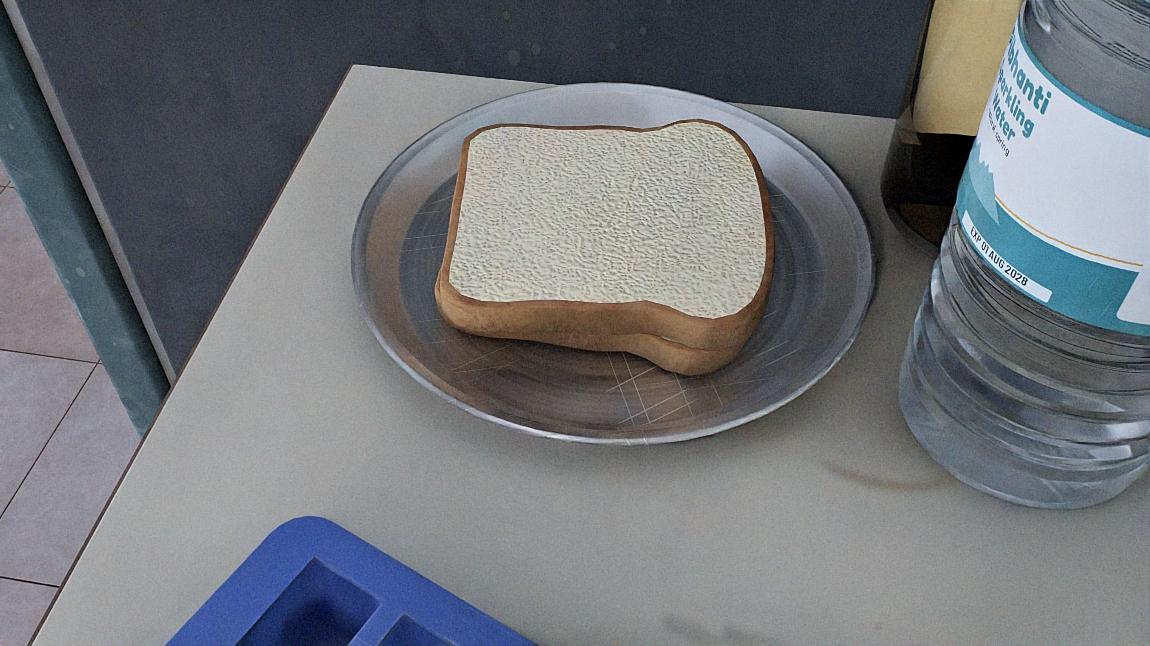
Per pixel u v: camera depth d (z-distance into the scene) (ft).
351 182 1.419
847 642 0.970
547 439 1.128
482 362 1.196
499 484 1.089
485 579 1.015
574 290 1.147
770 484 1.088
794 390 1.113
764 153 1.424
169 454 1.115
